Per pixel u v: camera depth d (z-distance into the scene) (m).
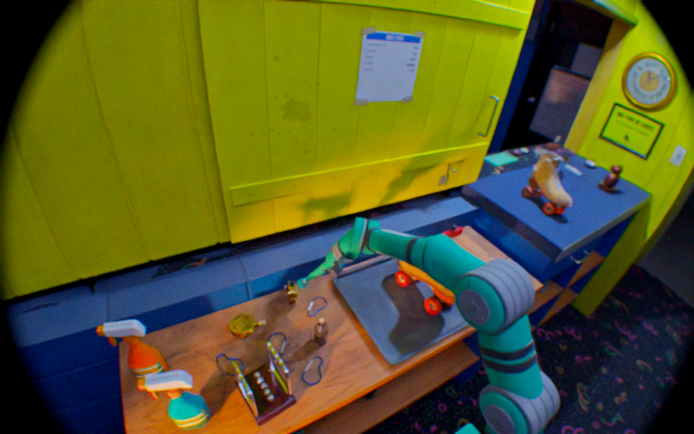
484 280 0.465
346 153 1.018
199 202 0.883
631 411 1.618
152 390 0.572
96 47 0.559
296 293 0.989
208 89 0.706
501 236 1.388
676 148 1.499
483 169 1.642
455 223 1.427
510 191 1.476
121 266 0.861
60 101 0.573
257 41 0.700
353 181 1.092
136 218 0.816
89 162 0.673
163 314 0.877
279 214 1.021
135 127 0.689
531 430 0.442
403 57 0.919
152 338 0.870
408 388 1.413
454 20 0.929
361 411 1.312
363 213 1.329
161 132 0.727
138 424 0.679
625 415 1.600
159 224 0.855
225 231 0.983
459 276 0.519
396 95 0.986
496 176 1.591
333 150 0.986
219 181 0.879
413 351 0.909
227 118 0.767
